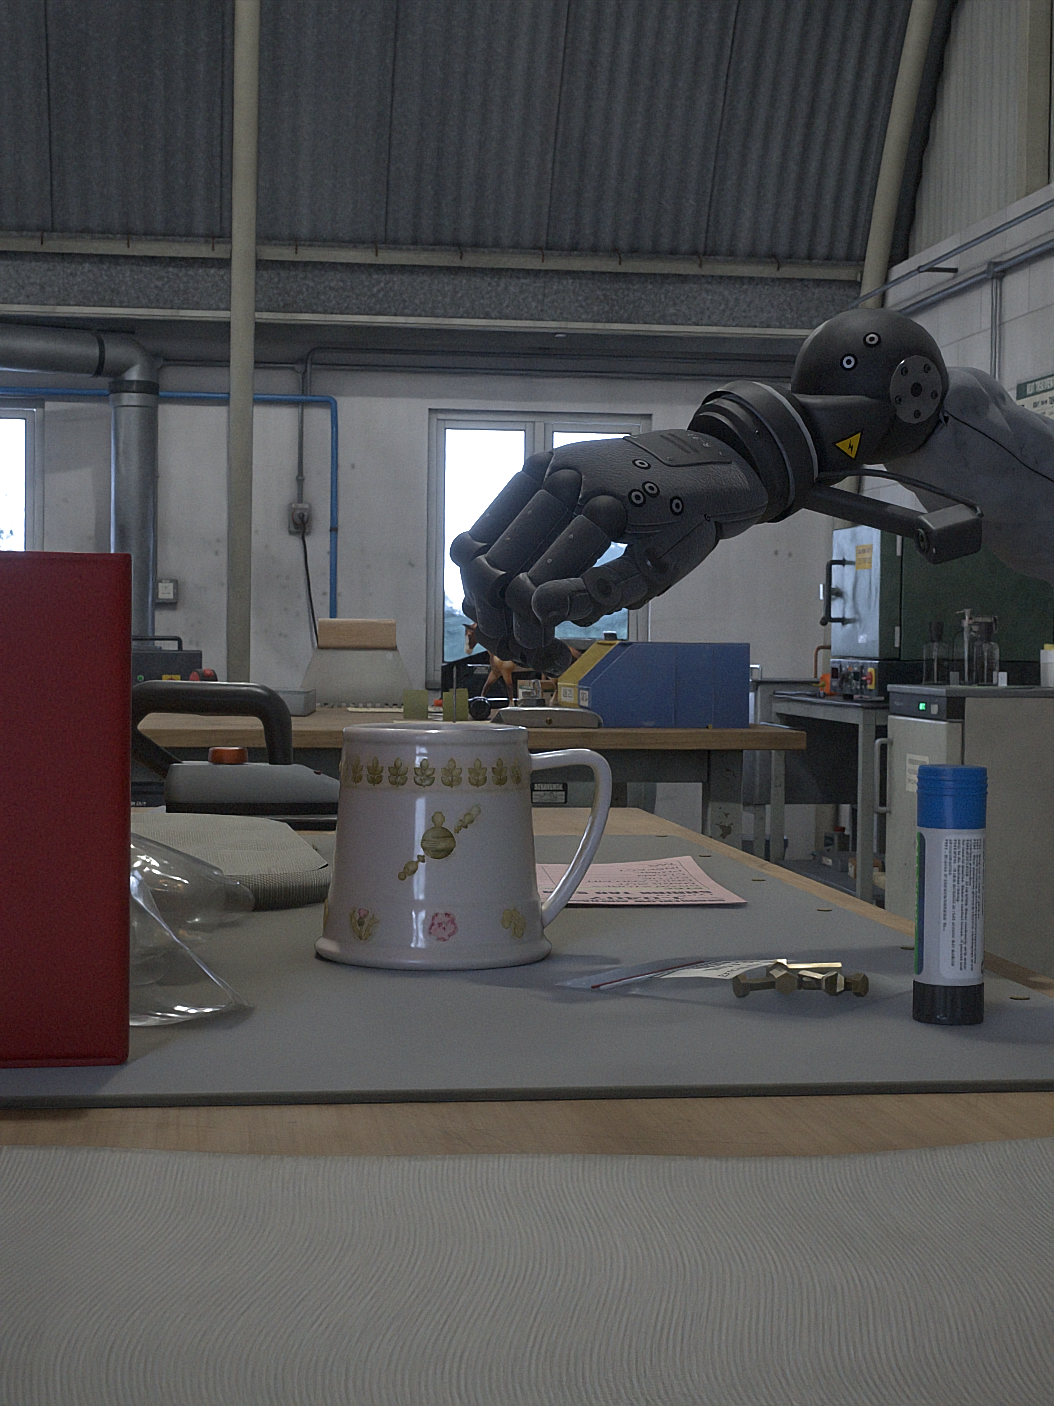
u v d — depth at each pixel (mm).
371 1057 751
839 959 992
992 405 1058
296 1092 694
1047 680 6338
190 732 3101
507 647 966
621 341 8828
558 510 947
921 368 1023
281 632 9059
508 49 8135
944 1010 825
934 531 981
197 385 8980
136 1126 660
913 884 6325
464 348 9124
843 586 7069
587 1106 696
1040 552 1101
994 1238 545
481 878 951
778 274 8649
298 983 907
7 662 718
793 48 8253
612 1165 615
